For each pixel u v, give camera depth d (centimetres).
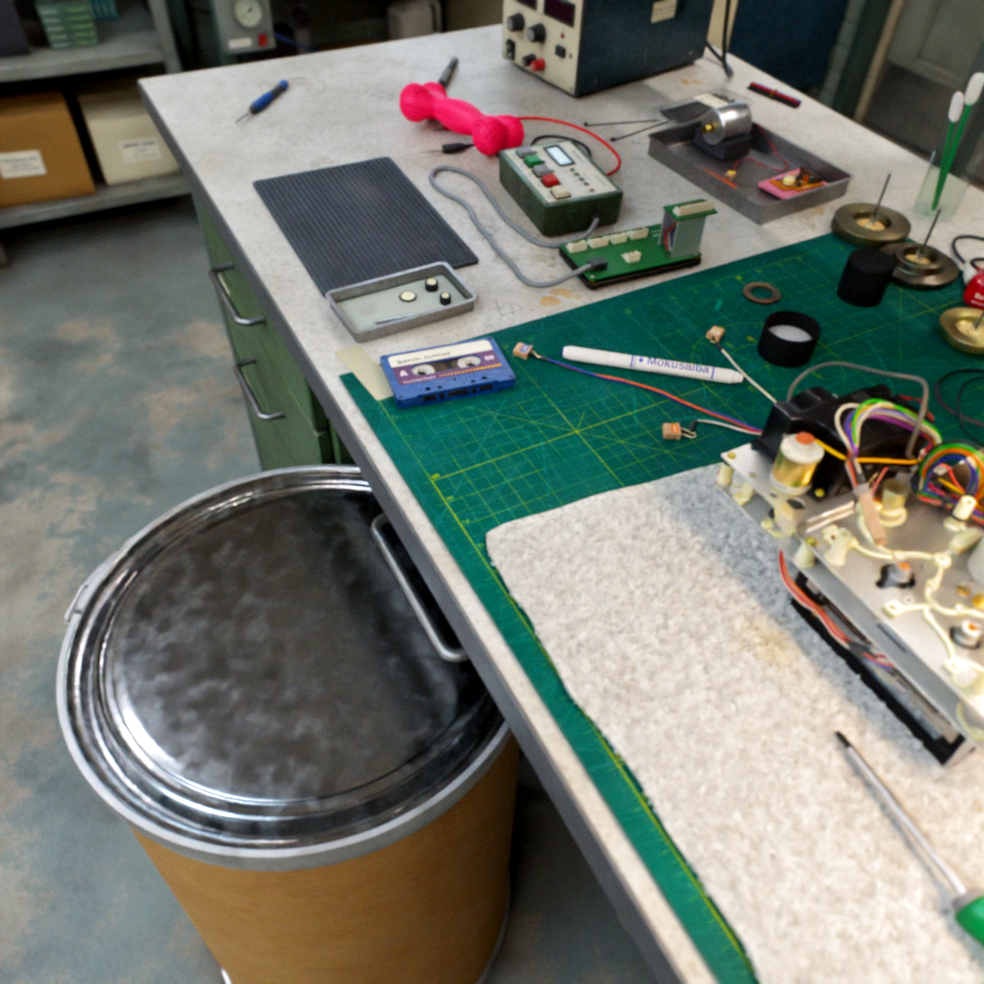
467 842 80.6
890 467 54.3
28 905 124.8
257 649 77.3
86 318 221.3
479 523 61.2
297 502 89.7
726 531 60.4
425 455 65.9
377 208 91.0
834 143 105.0
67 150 228.4
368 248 85.9
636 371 73.6
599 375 72.8
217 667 75.9
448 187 95.7
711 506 62.1
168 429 193.7
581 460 65.9
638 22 109.9
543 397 71.0
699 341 76.7
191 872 72.3
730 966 42.0
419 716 73.0
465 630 56.6
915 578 50.9
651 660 53.2
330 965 85.9
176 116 105.8
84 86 244.7
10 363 208.1
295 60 118.8
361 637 78.3
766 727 50.3
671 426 68.0
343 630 78.8
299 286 81.7
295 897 72.4
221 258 117.2
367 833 66.1
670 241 84.7
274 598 81.1
